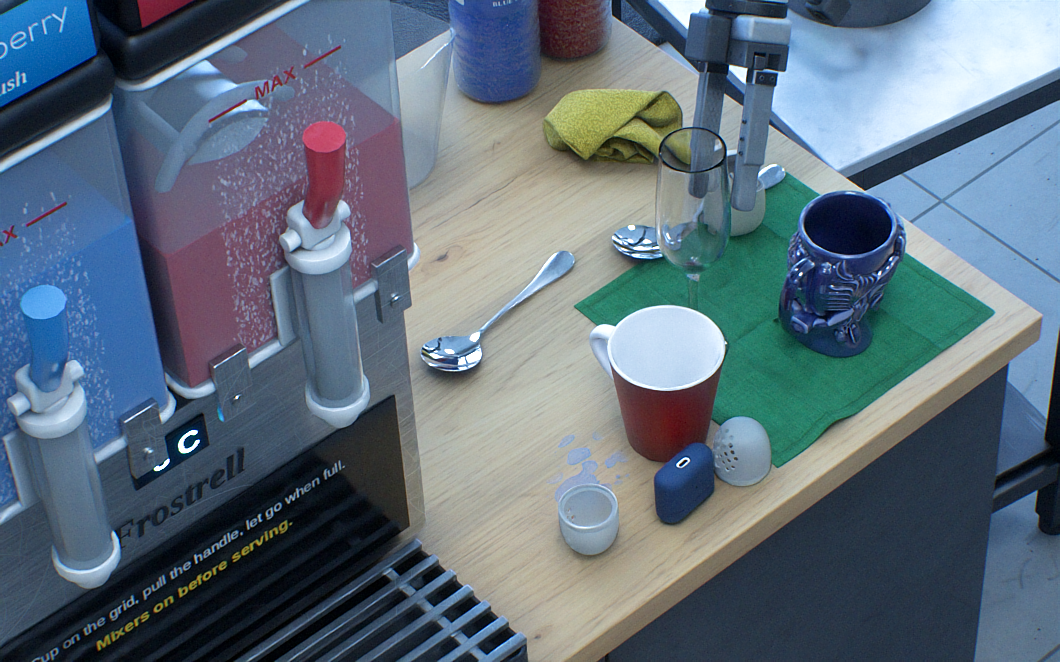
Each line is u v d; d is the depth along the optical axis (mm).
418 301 2346
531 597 2122
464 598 2067
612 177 2440
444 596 2116
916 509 2389
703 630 2247
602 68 2541
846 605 2399
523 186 2437
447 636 2042
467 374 2285
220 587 1990
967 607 2573
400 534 2111
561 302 2338
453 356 2296
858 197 2258
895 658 2527
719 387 2262
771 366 2274
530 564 2145
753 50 2135
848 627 2425
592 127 2423
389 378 1993
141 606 1939
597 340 2216
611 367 2157
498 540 2162
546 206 2419
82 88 1575
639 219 2403
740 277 2347
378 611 2114
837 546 2326
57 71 1554
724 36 2150
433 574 2113
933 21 2776
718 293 2336
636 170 2445
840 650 2440
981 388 2346
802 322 2257
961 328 2296
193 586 1967
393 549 2161
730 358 2283
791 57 2747
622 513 2176
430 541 2165
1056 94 2748
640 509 2178
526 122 2495
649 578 2130
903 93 2704
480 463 2218
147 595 1937
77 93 1574
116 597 1915
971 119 2695
